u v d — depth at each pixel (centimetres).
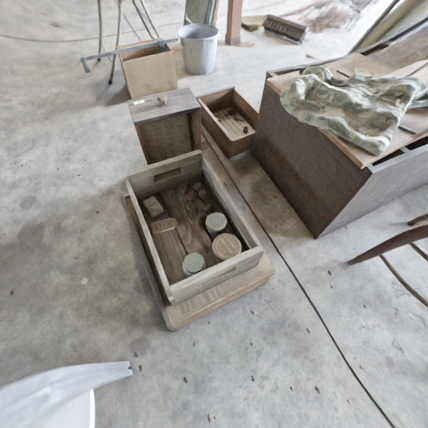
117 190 113.1
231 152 120.1
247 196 111.2
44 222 104.1
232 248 74.8
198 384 73.5
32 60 178.0
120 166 120.8
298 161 91.3
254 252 64.9
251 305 86.3
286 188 105.8
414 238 66.8
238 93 132.1
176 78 162.7
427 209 107.5
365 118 64.9
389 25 100.8
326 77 74.3
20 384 32.7
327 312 84.7
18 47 184.2
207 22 154.8
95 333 81.2
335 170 75.3
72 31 205.3
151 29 210.5
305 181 91.7
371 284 89.5
